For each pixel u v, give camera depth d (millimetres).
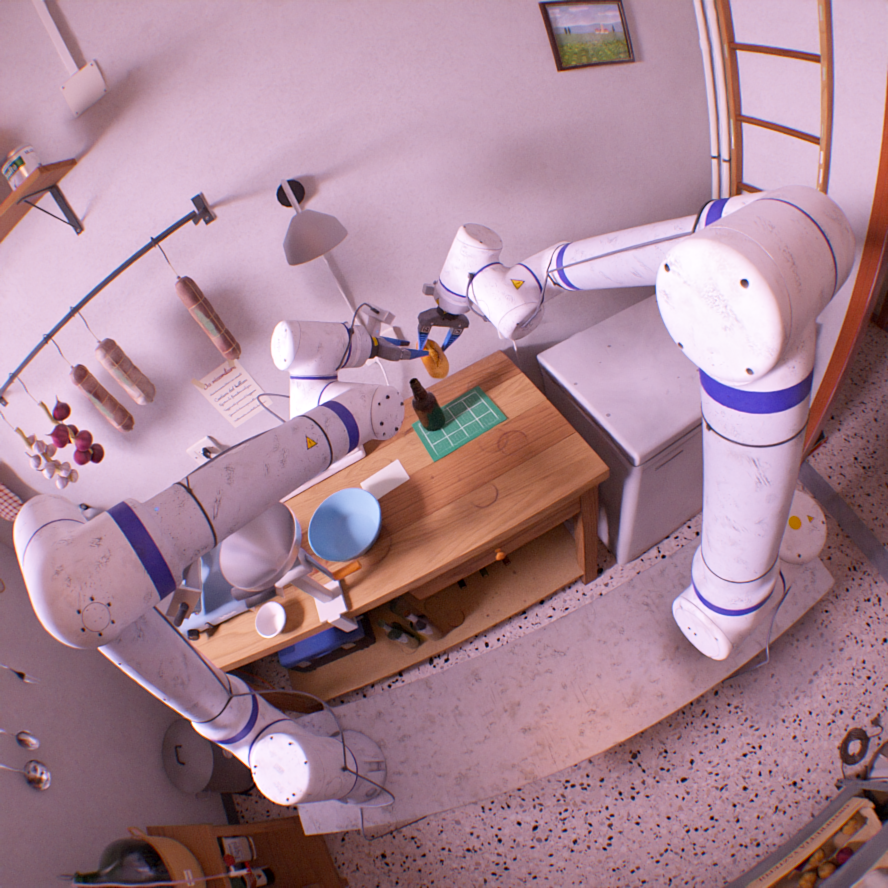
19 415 805
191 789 1019
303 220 710
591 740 705
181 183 713
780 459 345
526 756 724
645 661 778
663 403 1096
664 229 488
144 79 507
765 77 716
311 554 1101
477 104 848
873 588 1095
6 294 613
